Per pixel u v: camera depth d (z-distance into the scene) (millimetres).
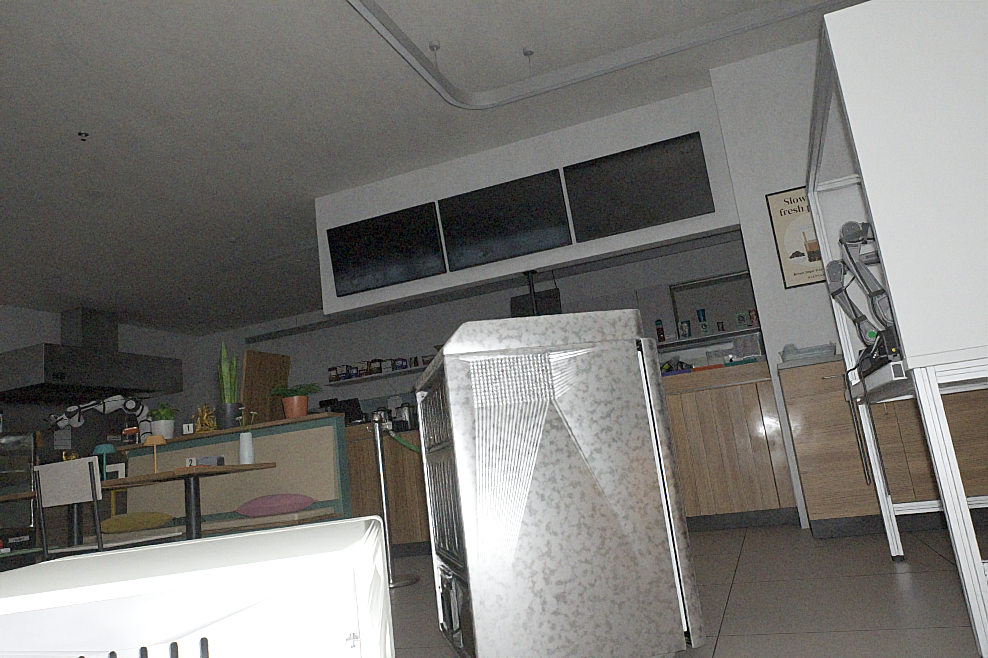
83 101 4251
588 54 4430
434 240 5514
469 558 1843
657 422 2032
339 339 9751
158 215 6039
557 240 5189
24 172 5015
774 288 4449
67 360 7711
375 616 452
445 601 2247
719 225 4870
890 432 3649
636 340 2112
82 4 3448
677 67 4716
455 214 5457
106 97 4240
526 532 1888
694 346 7916
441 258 5494
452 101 4206
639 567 1929
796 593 2567
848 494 3675
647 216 4975
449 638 2168
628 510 1958
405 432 5483
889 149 1818
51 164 4951
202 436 4556
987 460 3485
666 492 1994
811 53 4575
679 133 5061
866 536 3624
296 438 4389
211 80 4203
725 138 4691
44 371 7440
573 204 5151
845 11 1905
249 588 412
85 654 394
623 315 2099
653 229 5027
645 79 4818
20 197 5389
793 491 4494
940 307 1727
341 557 417
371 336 9580
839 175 4410
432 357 9047
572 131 5352
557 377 2000
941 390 2945
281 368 6561
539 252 5306
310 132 4961
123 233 6332
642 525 1956
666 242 5057
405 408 8442
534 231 5247
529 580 1862
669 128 5092
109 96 4234
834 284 2757
